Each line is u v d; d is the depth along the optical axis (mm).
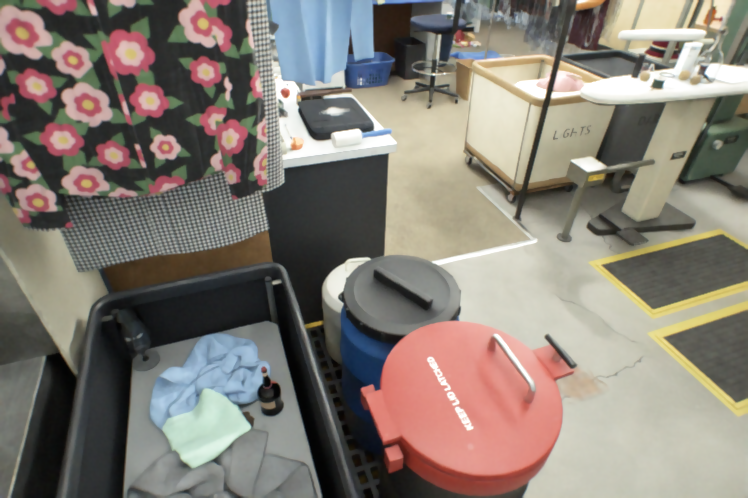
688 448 1717
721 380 1961
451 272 2502
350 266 1764
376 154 1691
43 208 834
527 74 3307
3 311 1008
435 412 879
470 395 910
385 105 4505
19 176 791
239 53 804
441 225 2862
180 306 1394
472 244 2710
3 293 984
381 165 1741
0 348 1059
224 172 1000
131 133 807
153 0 711
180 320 1425
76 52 717
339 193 1750
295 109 1950
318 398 1045
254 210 1092
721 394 1904
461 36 6431
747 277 2511
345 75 4818
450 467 801
